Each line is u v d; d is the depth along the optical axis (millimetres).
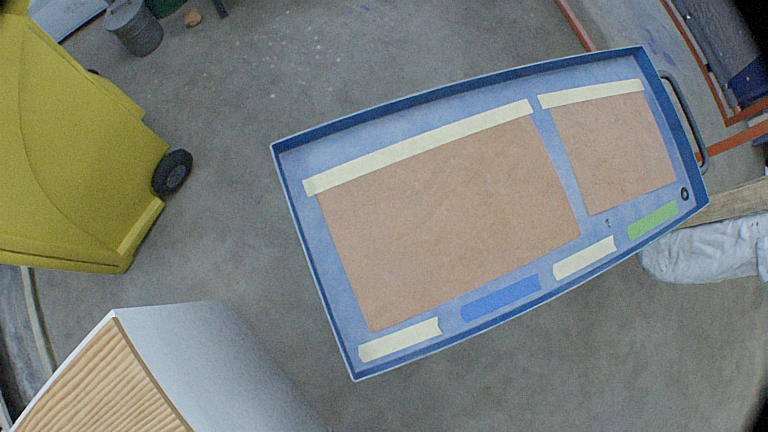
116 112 918
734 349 1402
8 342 1347
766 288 1444
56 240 924
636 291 1443
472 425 1379
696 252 872
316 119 1512
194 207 1468
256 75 1534
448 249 529
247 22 1569
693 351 1407
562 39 1580
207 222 1461
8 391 1310
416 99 529
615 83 566
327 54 1547
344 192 538
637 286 1446
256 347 1333
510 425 1378
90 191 1002
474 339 1420
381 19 1572
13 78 488
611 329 1424
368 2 1583
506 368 1407
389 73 1538
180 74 1537
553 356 1412
